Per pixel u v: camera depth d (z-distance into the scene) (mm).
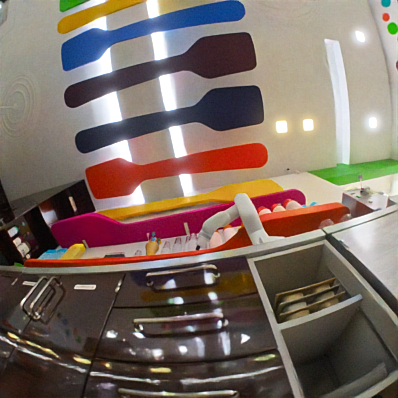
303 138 2700
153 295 448
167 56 2159
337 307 345
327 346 449
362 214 958
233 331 322
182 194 2769
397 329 201
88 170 2482
